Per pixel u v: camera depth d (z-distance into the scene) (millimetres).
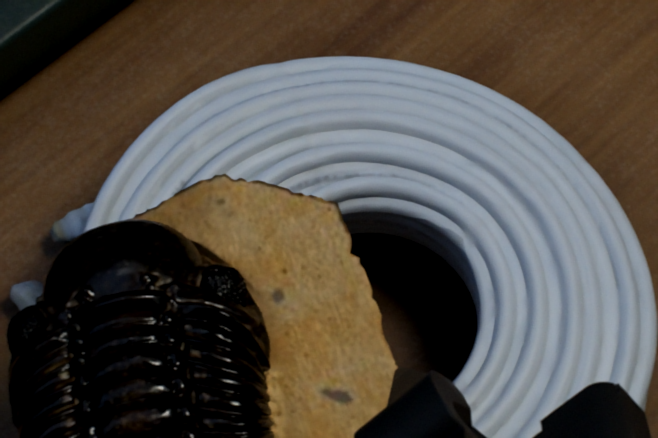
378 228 542
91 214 506
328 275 465
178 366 426
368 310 461
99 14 600
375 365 457
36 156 580
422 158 518
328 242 467
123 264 443
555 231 507
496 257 506
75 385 427
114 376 423
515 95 592
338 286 464
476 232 510
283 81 530
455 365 551
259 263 466
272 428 443
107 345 427
